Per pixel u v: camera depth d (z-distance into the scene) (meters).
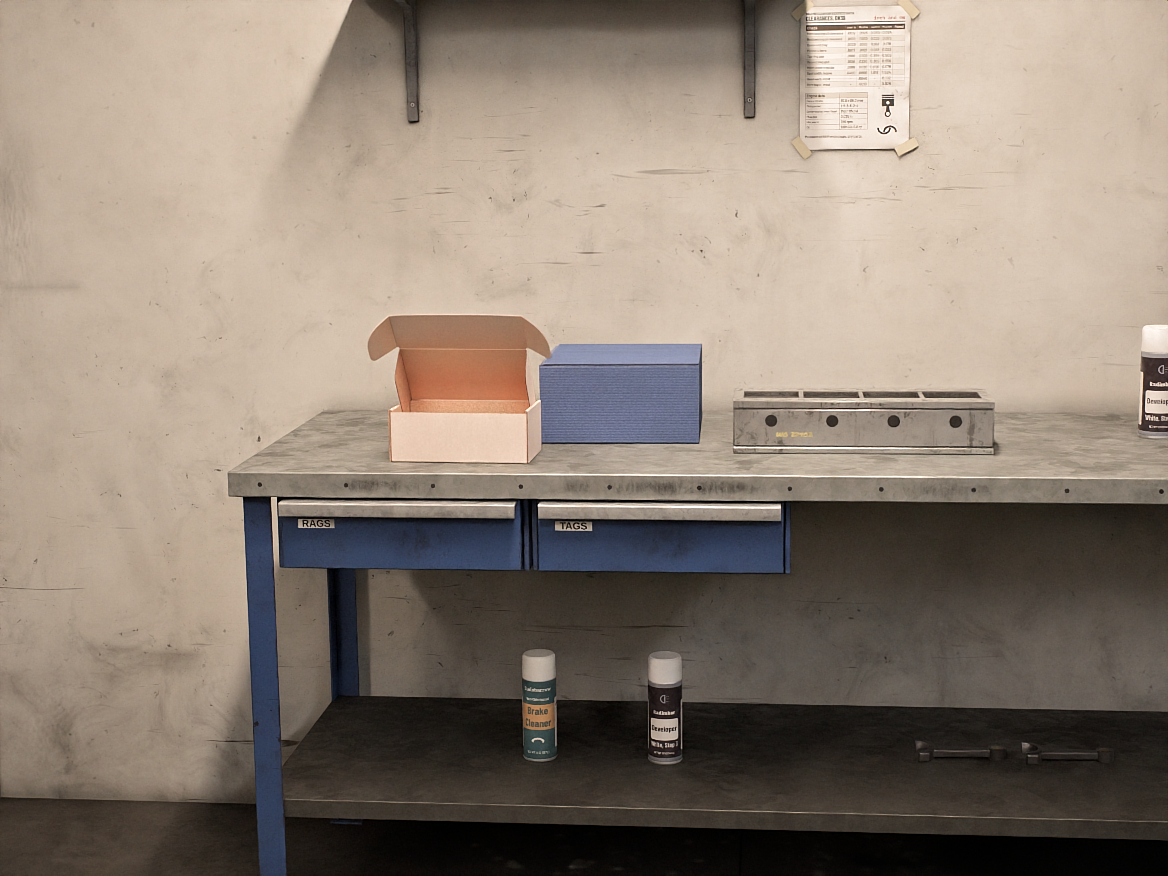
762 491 3.088
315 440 3.485
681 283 3.754
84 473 3.953
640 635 3.886
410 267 3.805
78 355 3.910
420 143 3.761
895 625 3.826
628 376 3.383
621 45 3.687
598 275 3.768
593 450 3.340
